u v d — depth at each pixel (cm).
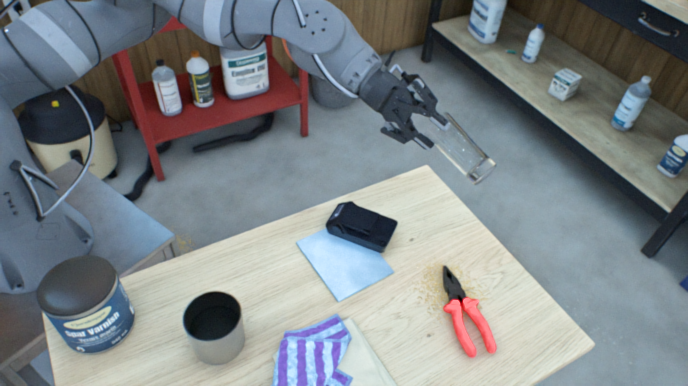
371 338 85.5
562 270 197.6
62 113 188.2
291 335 81.8
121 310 79.2
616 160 206.4
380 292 91.8
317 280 92.8
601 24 254.1
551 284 192.8
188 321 78.9
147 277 91.1
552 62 255.4
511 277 95.8
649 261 203.2
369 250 97.7
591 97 236.2
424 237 101.2
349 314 88.4
